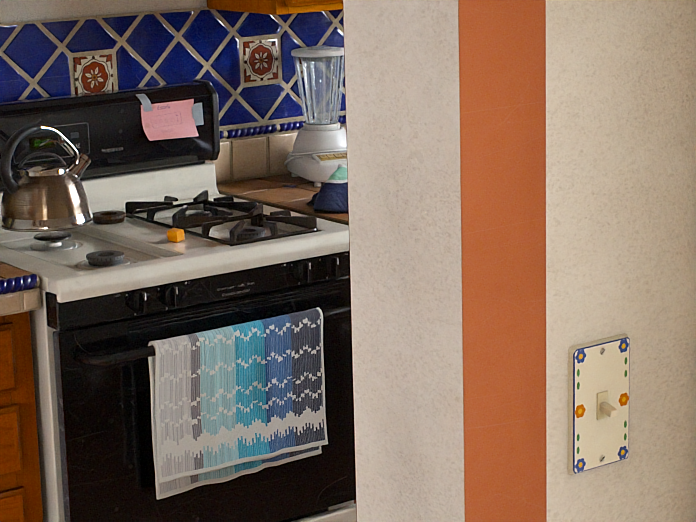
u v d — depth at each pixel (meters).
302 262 3.879
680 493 1.617
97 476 3.672
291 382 3.841
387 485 1.545
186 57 4.439
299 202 4.270
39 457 3.726
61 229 3.869
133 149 4.269
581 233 1.489
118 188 4.286
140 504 3.746
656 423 1.582
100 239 4.038
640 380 1.561
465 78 1.387
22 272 3.603
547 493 1.515
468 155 1.401
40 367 3.655
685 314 1.582
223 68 4.507
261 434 3.811
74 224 3.886
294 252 3.857
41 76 4.214
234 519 3.897
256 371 3.785
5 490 3.654
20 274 3.586
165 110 4.302
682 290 1.574
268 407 3.807
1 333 3.572
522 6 1.409
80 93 4.279
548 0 1.426
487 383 1.453
